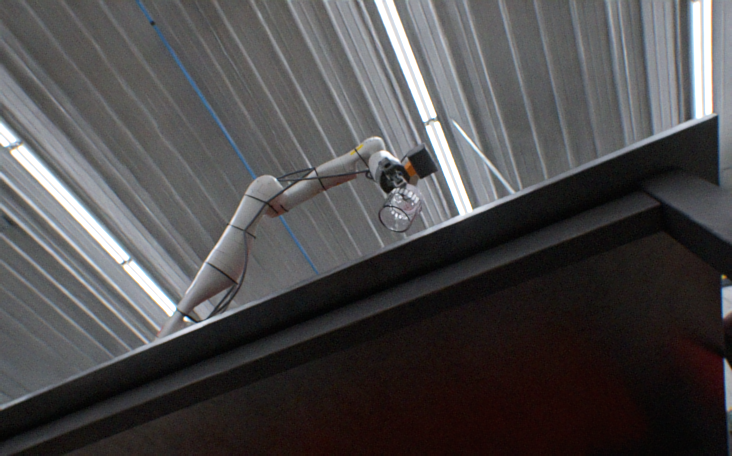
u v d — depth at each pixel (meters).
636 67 3.138
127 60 2.946
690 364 0.661
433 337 0.604
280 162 3.390
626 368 0.659
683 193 0.444
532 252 0.479
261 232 3.692
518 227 0.516
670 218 0.449
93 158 3.296
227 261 1.005
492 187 3.586
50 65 2.940
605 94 3.233
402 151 3.389
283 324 0.578
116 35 2.864
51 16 2.793
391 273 0.542
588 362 0.648
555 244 0.474
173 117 3.164
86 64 2.946
